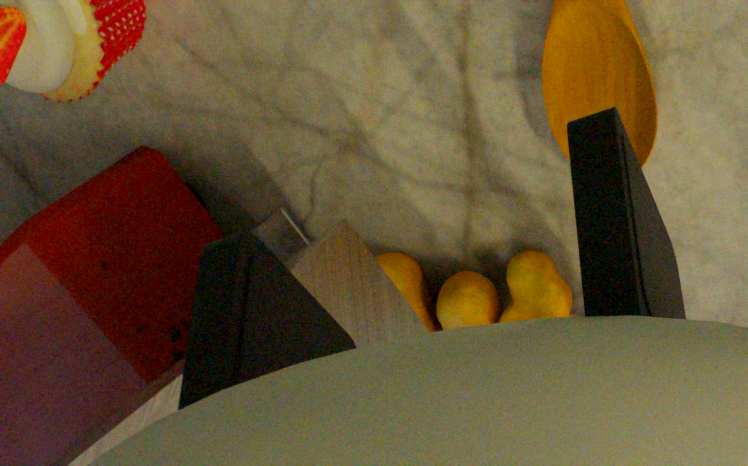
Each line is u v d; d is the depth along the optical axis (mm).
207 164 461
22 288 398
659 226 88
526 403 53
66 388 424
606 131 79
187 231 440
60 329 405
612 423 52
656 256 82
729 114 379
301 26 409
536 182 418
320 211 457
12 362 425
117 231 412
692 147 390
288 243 465
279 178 454
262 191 460
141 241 419
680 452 52
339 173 443
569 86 384
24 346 417
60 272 390
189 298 430
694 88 378
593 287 72
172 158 465
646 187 86
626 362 55
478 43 392
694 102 381
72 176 488
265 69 425
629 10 369
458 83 404
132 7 416
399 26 397
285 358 88
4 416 447
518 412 52
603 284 72
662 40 371
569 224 424
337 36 407
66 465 317
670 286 86
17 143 487
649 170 401
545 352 56
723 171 392
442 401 53
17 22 374
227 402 58
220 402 59
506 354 56
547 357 55
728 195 397
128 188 422
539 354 55
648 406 53
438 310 431
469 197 431
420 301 443
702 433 53
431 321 446
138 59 440
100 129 468
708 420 53
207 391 78
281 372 59
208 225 451
